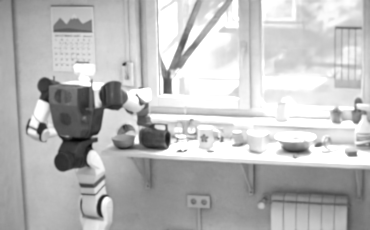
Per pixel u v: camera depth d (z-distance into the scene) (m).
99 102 5.386
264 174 6.033
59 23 6.182
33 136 5.588
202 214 6.204
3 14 6.107
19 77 6.346
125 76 6.097
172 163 6.184
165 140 5.851
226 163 6.085
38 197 6.500
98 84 5.436
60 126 5.397
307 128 5.896
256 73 6.012
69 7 6.140
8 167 6.263
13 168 6.339
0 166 6.146
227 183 6.112
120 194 6.330
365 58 5.808
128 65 6.089
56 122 5.400
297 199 5.894
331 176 5.920
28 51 6.288
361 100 5.801
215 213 6.178
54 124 5.413
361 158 5.505
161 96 6.192
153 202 6.278
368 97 5.854
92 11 6.103
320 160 5.486
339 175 5.905
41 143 6.406
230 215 6.153
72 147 5.397
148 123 5.887
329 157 5.544
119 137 5.920
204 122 6.040
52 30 6.205
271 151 5.709
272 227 5.961
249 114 6.081
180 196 6.218
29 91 6.348
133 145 5.922
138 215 6.327
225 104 6.088
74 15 6.142
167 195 6.241
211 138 5.814
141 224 6.335
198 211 6.193
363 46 5.799
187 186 6.190
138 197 6.299
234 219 6.152
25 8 6.229
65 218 6.479
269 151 5.710
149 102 6.222
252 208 6.103
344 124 5.808
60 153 5.352
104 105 5.355
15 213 6.389
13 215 6.359
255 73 6.013
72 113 5.316
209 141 5.808
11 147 6.299
